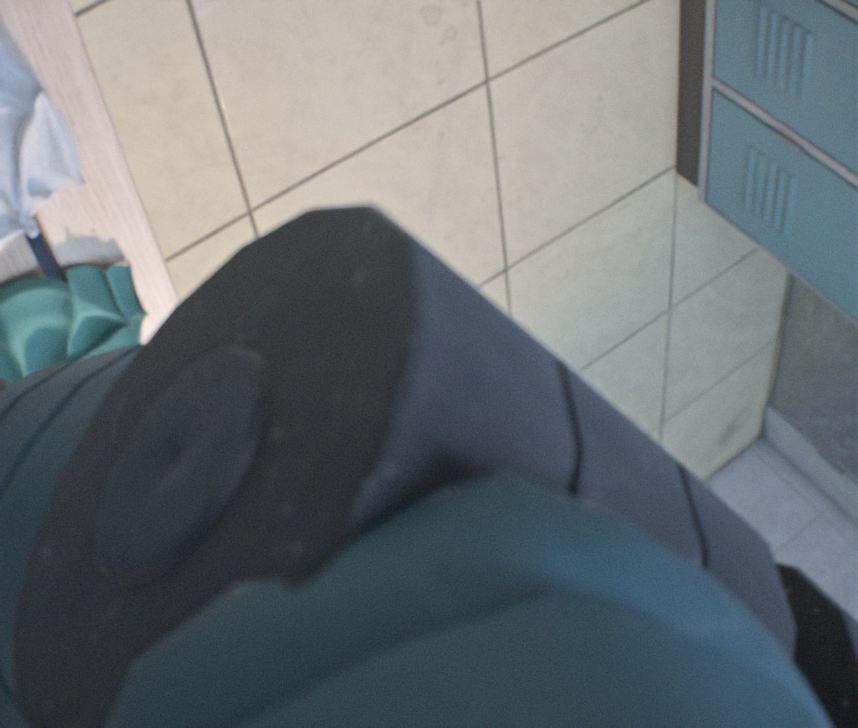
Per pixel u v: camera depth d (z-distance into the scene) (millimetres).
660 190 2241
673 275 2468
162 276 1038
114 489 53
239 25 1450
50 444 66
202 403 51
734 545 56
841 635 65
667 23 1940
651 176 2194
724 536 56
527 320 2243
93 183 930
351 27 1559
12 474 68
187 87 1463
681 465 57
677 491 54
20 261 933
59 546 56
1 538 64
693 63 1989
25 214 838
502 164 1921
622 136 2064
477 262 2042
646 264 2375
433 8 1621
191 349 57
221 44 1452
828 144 1765
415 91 1704
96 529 52
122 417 59
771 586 57
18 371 947
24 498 63
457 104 1772
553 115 1918
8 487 67
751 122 1908
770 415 3211
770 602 55
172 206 1571
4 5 781
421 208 1872
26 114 784
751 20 1759
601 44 1877
